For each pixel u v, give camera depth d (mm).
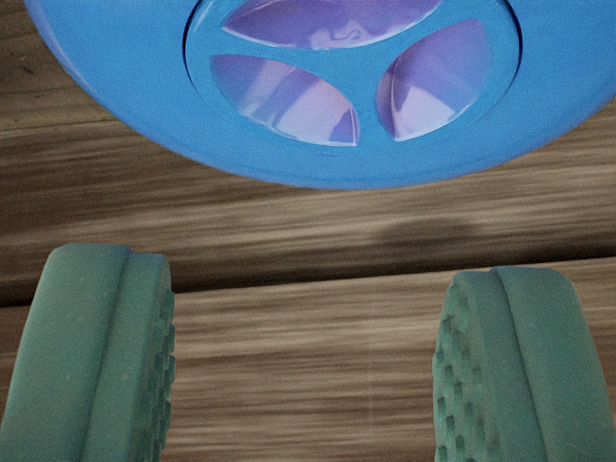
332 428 385
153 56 171
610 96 186
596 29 163
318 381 393
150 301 82
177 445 398
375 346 393
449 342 90
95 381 74
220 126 189
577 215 407
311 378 395
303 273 426
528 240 408
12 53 368
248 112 183
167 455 397
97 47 171
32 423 71
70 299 81
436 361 96
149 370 80
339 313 402
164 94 181
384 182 209
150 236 451
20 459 67
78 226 462
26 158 483
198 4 159
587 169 413
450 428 89
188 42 165
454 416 90
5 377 427
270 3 166
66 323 78
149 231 452
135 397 74
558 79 175
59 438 69
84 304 80
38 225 467
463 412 83
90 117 404
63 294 81
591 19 161
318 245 429
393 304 398
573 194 410
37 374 75
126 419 72
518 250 407
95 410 72
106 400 73
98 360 76
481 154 197
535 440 73
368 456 378
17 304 454
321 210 435
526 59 169
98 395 73
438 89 181
